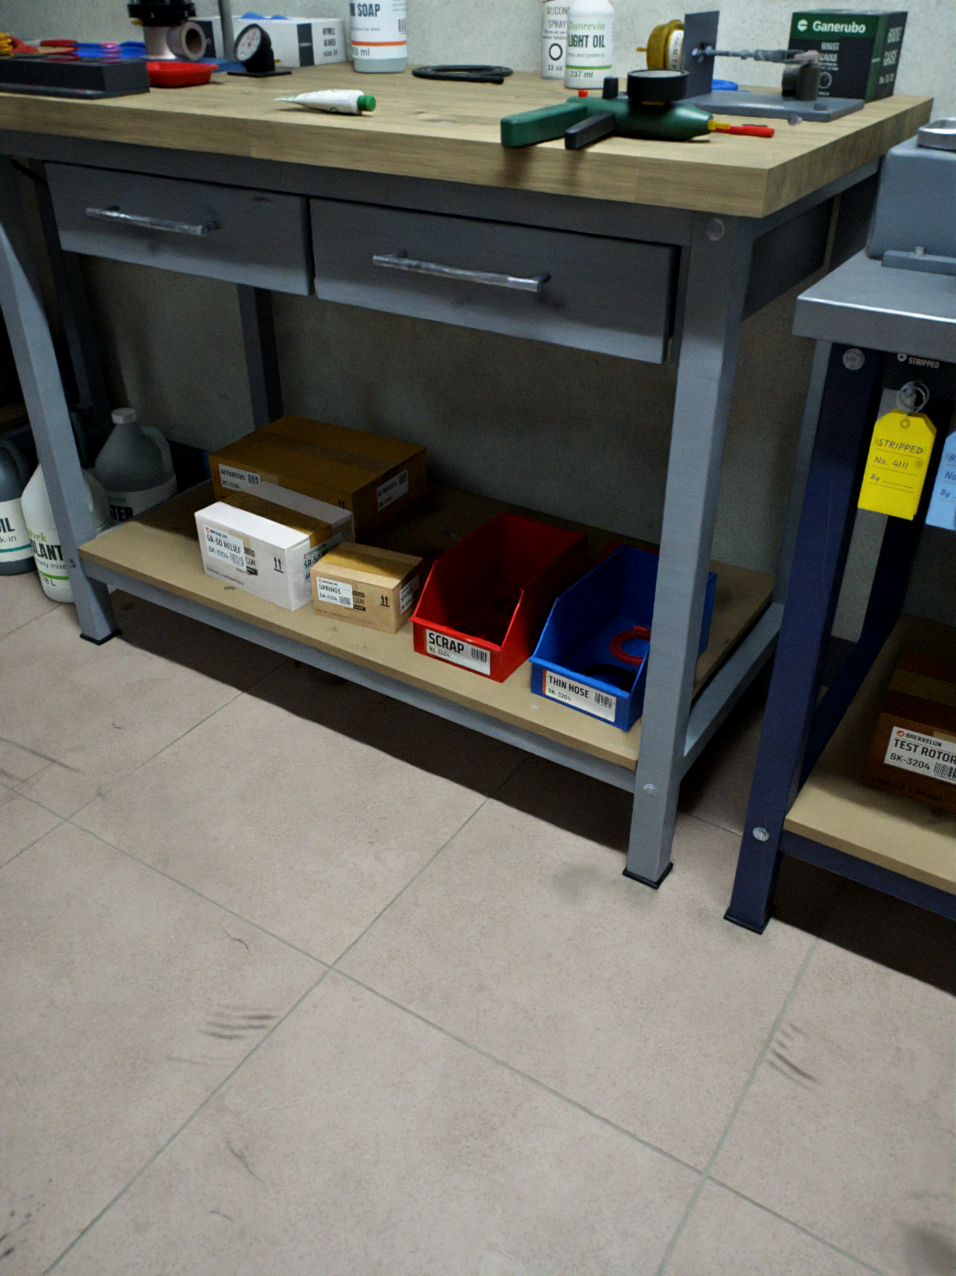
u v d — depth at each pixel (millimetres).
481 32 1594
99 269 2303
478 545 1597
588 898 1400
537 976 1294
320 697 1774
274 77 1508
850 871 1231
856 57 1222
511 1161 1097
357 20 1509
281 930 1355
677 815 1533
